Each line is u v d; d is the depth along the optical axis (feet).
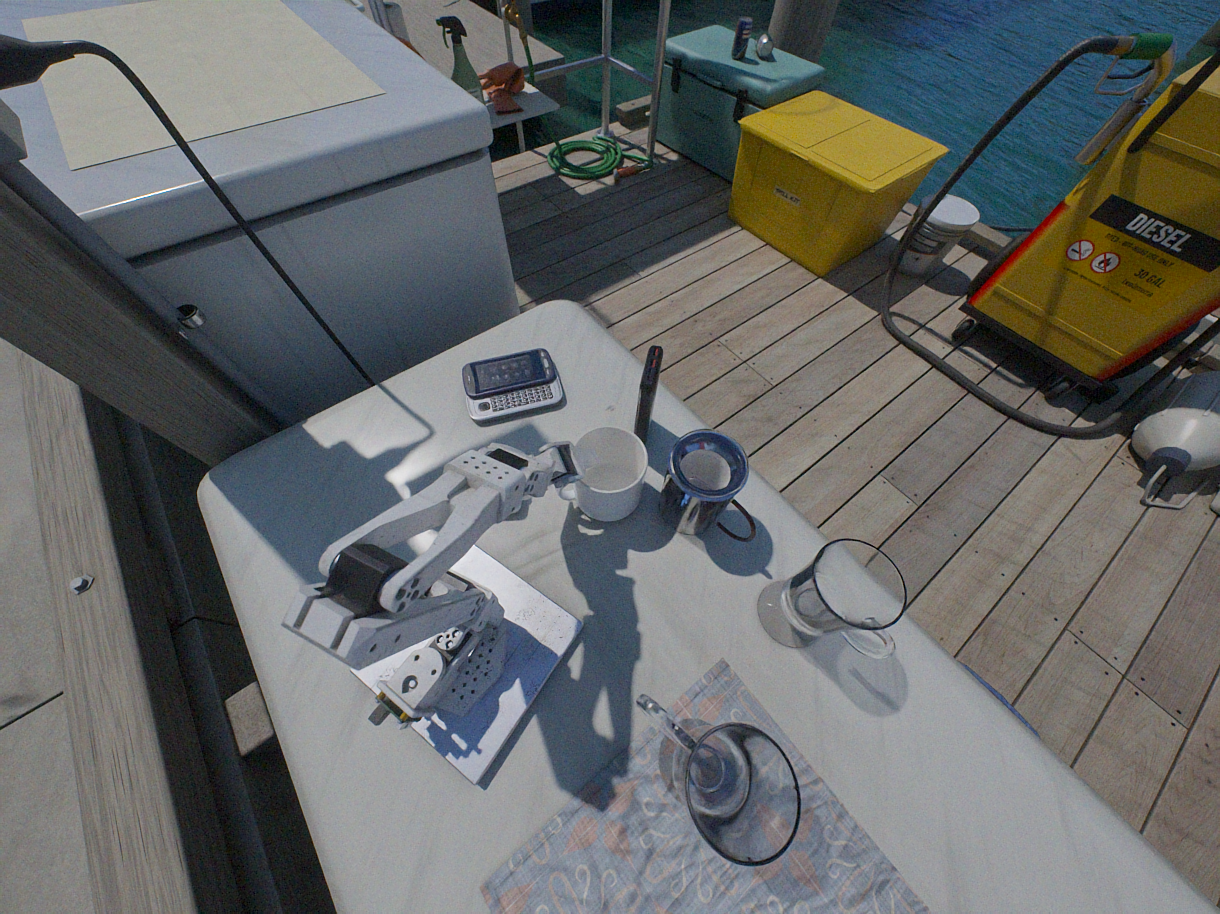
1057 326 4.414
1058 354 4.532
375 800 1.271
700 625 1.527
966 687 1.453
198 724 3.047
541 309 2.317
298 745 1.344
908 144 5.189
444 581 1.098
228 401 1.839
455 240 2.269
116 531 3.292
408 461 1.834
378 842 1.225
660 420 1.962
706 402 4.648
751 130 5.304
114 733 2.602
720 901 1.171
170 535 3.729
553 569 1.616
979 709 1.416
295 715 1.379
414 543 1.657
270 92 1.904
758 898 1.176
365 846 1.220
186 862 2.345
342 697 1.400
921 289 5.727
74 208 1.440
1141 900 1.193
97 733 2.599
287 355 2.152
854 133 5.289
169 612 3.312
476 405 1.938
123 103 1.811
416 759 1.320
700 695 1.419
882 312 5.285
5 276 1.211
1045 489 4.237
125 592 3.037
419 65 2.108
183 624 3.400
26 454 4.076
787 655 1.484
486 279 2.559
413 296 2.347
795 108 5.591
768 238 6.048
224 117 1.777
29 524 3.736
